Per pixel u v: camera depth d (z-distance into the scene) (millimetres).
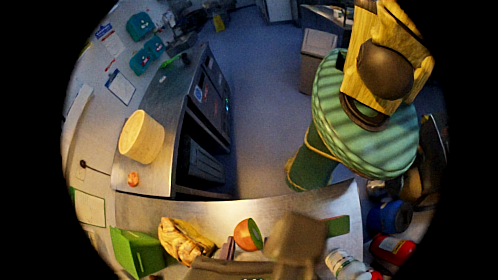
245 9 4912
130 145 456
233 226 403
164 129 659
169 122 672
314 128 554
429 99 1058
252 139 1552
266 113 1666
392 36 66
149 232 424
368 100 209
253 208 420
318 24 1307
